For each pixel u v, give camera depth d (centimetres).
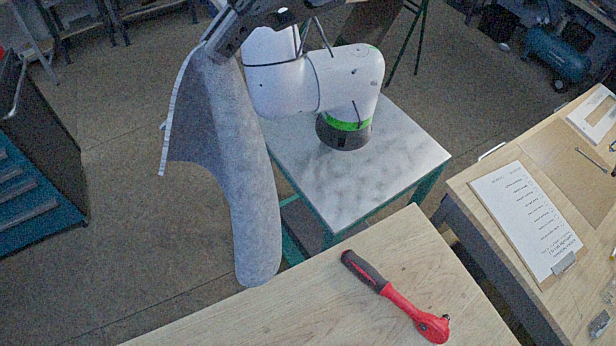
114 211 163.5
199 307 136.0
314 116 87.0
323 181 74.4
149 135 197.4
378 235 67.3
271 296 59.2
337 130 76.1
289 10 19.8
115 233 155.7
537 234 64.5
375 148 80.8
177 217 163.1
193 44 262.3
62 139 149.3
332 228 67.3
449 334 54.4
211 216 164.3
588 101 96.3
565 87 233.4
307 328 55.7
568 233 64.4
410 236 67.2
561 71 236.4
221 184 46.8
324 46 247.5
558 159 79.0
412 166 77.6
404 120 87.3
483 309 57.0
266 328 55.5
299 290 60.1
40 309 127.4
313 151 79.7
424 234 67.5
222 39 21.1
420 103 221.3
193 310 135.0
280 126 84.5
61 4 236.3
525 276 58.9
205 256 151.0
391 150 80.5
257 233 37.2
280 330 55.4
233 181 31.5
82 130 200.2
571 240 63.3
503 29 273.1
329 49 60.6
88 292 135.6
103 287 137.9
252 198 33.4
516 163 77.3
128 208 165.1
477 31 299.1
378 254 64.7
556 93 243.1
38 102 129.8
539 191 71.9
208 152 38.6
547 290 56.7
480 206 69.5
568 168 77.1
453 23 304.9
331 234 68.8
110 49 262.8
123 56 254.4
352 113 70.4
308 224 127.9
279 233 43.9
